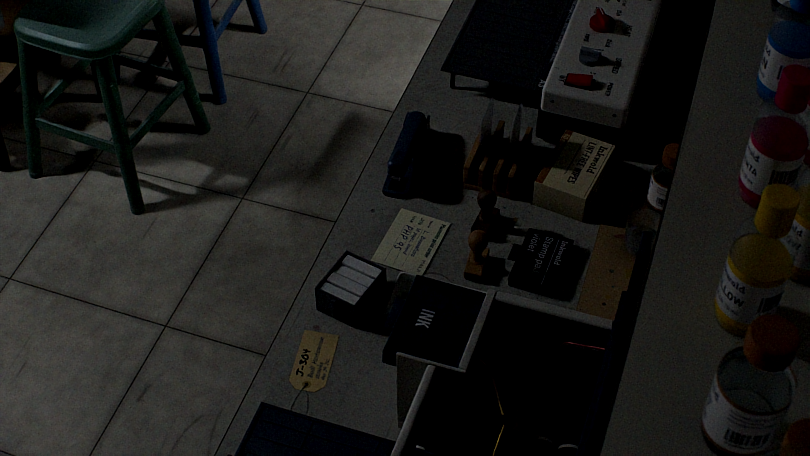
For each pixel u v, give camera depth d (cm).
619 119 160.7
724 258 81.3
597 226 157.3
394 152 158.6
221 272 253.4
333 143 281.8
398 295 148.2
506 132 169.8
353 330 144.7
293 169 275.5
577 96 160.6
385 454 127.5
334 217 265.1
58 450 221.4
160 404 229.5
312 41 308.9
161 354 238.0
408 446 117.3
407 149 159.2
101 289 249.5
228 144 281.2
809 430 59.1
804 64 88.7
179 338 240.9
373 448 128.0
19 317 243.7
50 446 222.0
